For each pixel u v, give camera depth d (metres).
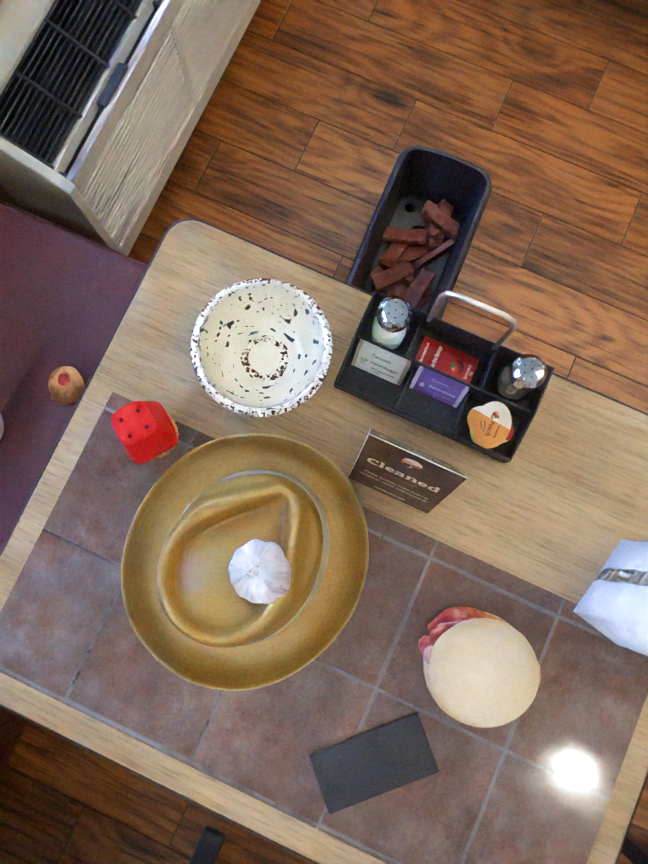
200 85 1.469
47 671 0.714
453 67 1.638
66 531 0.737
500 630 0.648
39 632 0.720
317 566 0.673
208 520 0.631
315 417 0.756
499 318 1.540
